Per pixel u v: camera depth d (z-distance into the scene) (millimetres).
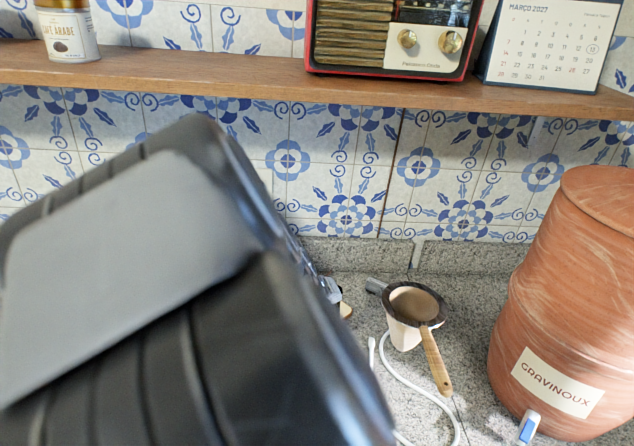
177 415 54
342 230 986
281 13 715
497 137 867
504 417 720
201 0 699
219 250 68
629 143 889
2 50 629
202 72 605
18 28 710
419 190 932
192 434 52
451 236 1011
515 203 964
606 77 805
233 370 55
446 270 1045
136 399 56
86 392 60
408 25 596
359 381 62
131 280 69
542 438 692
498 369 718
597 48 647
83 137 826
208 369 56
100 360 66
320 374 53
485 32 748
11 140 822
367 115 827
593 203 522
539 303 609
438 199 948
